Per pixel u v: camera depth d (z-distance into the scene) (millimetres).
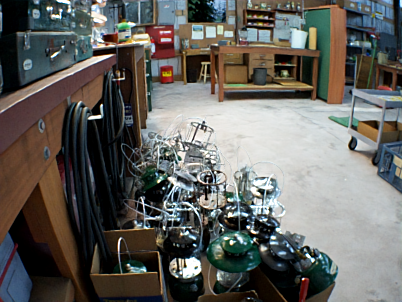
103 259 821
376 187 1838
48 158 613
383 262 1136
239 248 904
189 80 6014
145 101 3071
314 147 2593
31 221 580
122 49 1718
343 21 3771
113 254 894
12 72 537
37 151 552
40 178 558
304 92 5153
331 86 4198
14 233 831
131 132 1954
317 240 1385
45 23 690
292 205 1717
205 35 5993
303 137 2848
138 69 2899
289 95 4832
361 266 1147
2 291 441
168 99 4543
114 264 913
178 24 5847
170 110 3890
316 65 4267
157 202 1286
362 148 2551
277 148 2583
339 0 5709
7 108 370
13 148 436
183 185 1352
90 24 1403
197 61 6213
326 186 1909
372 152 2451
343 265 1180
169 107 4048
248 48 3975
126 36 1912
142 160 1637
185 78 5752
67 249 665
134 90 1858
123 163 1709
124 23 1886
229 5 5822
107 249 848
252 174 1419
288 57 6394
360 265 1155
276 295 897
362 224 1460
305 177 2050
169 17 5603
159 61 6123
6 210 384
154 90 5331
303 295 815
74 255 712
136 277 692
